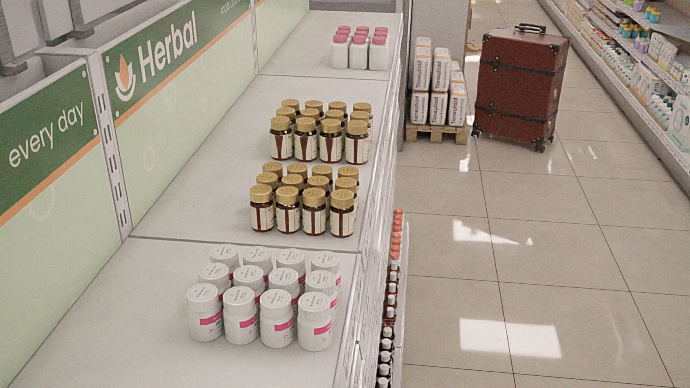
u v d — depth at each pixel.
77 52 0.892
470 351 2.524
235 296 0.800
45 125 0.793
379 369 2.001
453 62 4.835
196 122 1.347
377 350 1.951
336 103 1.381
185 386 0.751
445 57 4.109
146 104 1.090
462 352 2.518
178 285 0.928
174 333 0.835
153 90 1.115
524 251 3.175
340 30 1.929
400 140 4.206
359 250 1.014
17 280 0.756
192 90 1.311
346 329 0.844
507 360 2.481
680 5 5.065
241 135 1.431
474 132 4.451
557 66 3.988
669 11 5.059
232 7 1.554
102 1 1.053
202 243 1.030
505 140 4.431
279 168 1.114
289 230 1.053
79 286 0.902
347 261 0.988
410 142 4.381
